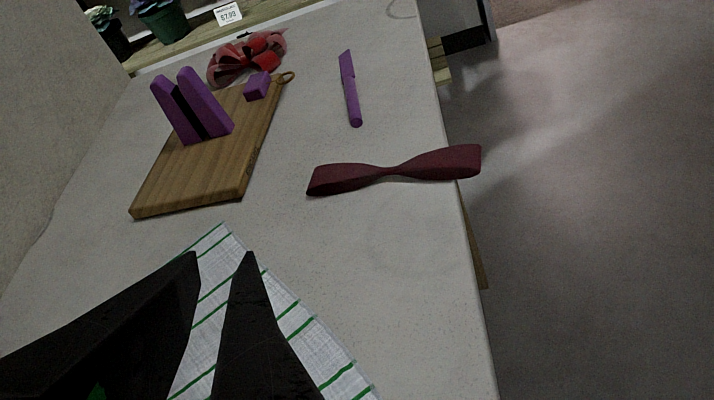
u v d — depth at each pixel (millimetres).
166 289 106
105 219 711
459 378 377
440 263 459
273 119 743
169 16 1791
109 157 848
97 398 83
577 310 1344
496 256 1558
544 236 1548
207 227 614
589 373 1218
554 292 1405
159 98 678
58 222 753
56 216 769
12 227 715
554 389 1221
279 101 776
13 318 622
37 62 836
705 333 1182
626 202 1529
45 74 848
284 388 73
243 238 577
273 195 614
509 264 1521
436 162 528
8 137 745
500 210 1680
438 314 422
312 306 474
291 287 499
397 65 731
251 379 75
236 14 1780
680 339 1194
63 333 86
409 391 383
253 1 1881
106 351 86
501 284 1482
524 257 1520
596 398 1171
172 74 1015
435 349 401
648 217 1465
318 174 584
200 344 485
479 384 369
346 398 395
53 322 588
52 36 885
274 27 1001
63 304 606
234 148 681
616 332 1265
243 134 699
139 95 998
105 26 1805
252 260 118
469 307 417
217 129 708
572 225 1540
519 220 1624
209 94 687
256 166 671
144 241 639
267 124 722
